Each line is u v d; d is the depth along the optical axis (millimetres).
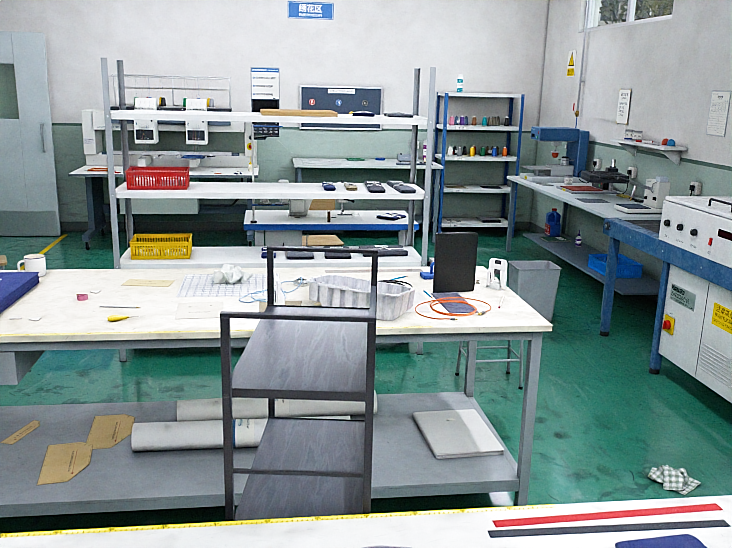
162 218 8335
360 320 1391
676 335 4282
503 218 8806
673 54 5765
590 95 7243
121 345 2535
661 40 5938
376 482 2835
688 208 4078
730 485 3263
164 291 3002
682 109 5648
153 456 2988
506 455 3092
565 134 7090
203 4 7813
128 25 7771
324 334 1783
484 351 4832
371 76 8231
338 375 1536
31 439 3103
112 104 7952
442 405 3531
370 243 8002
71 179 8098
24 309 2728
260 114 4416
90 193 7447
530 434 2836
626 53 6514
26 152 7701
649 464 3428
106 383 4179
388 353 4753
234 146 8234
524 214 8885
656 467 3402
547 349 4898
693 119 5504
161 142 8120
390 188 4677
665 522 1483
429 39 8210
